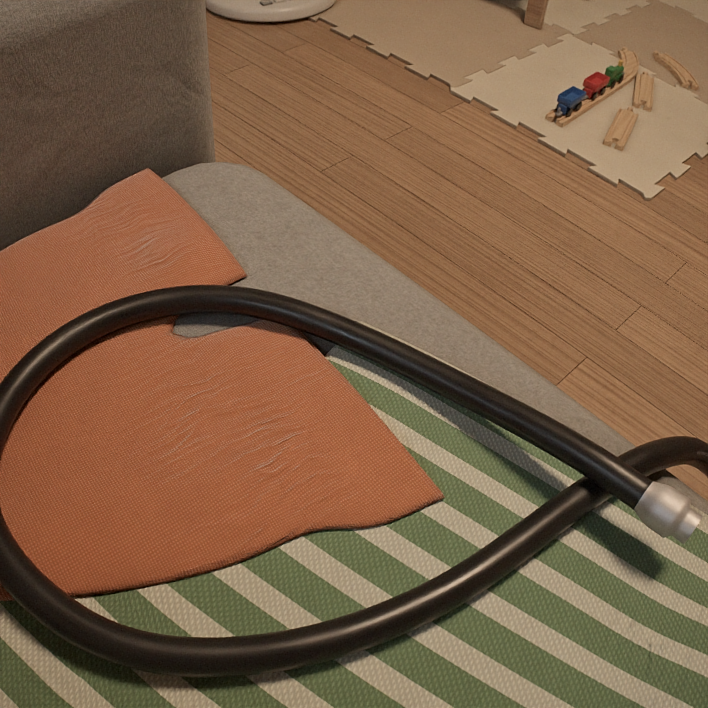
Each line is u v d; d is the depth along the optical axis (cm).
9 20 43.6
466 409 42.5
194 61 56.0
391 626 31.5
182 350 43.4
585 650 32.8
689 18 181.2
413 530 36.6
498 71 150.1
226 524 35.4
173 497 36.3
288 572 34.5
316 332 44.1
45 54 46.3
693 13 184.0
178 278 47.0
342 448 39.0
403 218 116.7
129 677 30.5
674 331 104.2
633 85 151.5
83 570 33.3
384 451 39.1
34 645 31.0
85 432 38.9
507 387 44.9
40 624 31.7
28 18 44.4
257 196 55.6
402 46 154.6
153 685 30.4
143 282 47.0
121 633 29.9
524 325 103.0
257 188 56.4
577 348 100.8
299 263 50.6
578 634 33.4
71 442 38.4
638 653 32.9
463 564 33.8
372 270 51.1
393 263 109.7
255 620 32.7
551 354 99.7
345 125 133.6
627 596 35.1
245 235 52.0
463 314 103.7
